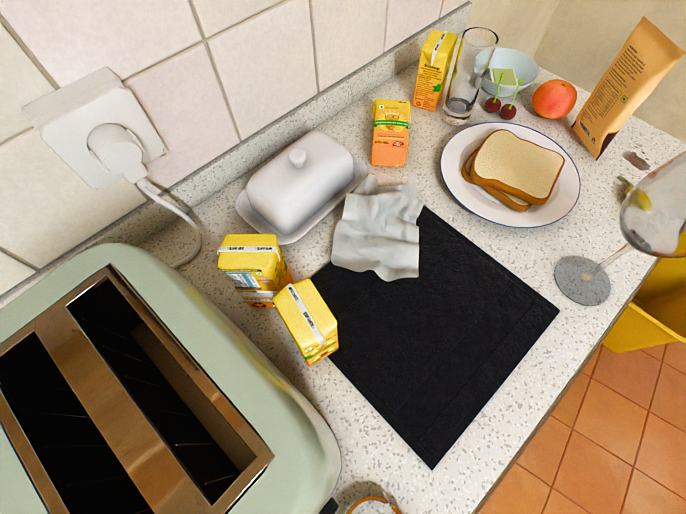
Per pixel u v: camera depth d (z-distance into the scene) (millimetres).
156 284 251
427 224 490
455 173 518
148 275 255
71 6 281
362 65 576
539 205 477
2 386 222
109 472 244
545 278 453
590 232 484
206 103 424
